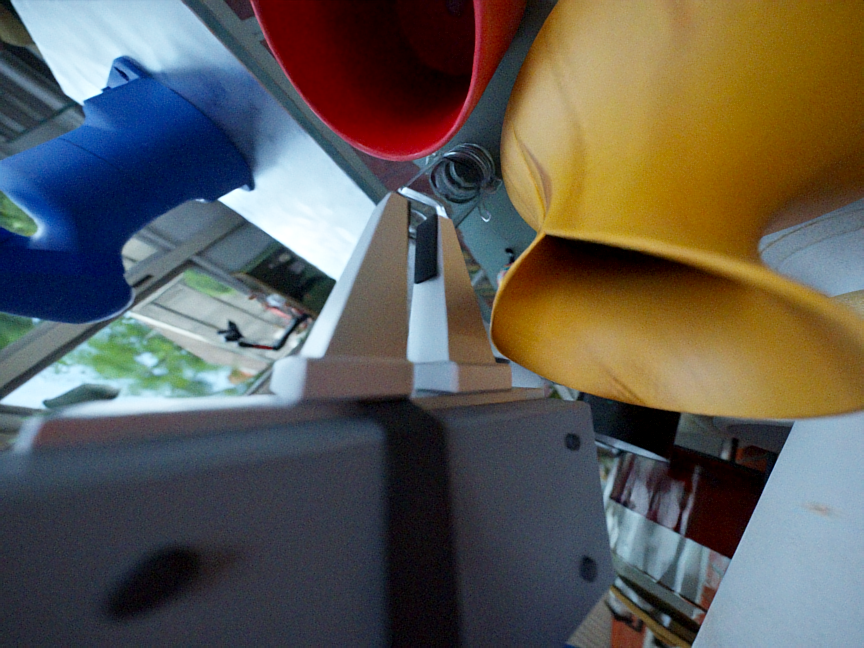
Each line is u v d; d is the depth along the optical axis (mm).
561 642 57
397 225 76
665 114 67
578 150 84
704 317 72
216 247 1752
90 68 326
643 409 269
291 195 416
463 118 118
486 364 77
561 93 90
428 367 77
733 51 61
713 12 62
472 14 135
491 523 52
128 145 294
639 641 1294
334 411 53
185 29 228
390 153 154
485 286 1821
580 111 85
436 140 137
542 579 57
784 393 53
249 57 239
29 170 258
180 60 260
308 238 551
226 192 408
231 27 229
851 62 56
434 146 137
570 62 86
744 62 60
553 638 55
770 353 54
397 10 145
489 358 83
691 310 77
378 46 149
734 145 60
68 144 274
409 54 159
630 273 110
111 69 301
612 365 92
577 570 65
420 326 86
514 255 303
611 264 122
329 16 126
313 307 1896
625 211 58
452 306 80
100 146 283
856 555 82
